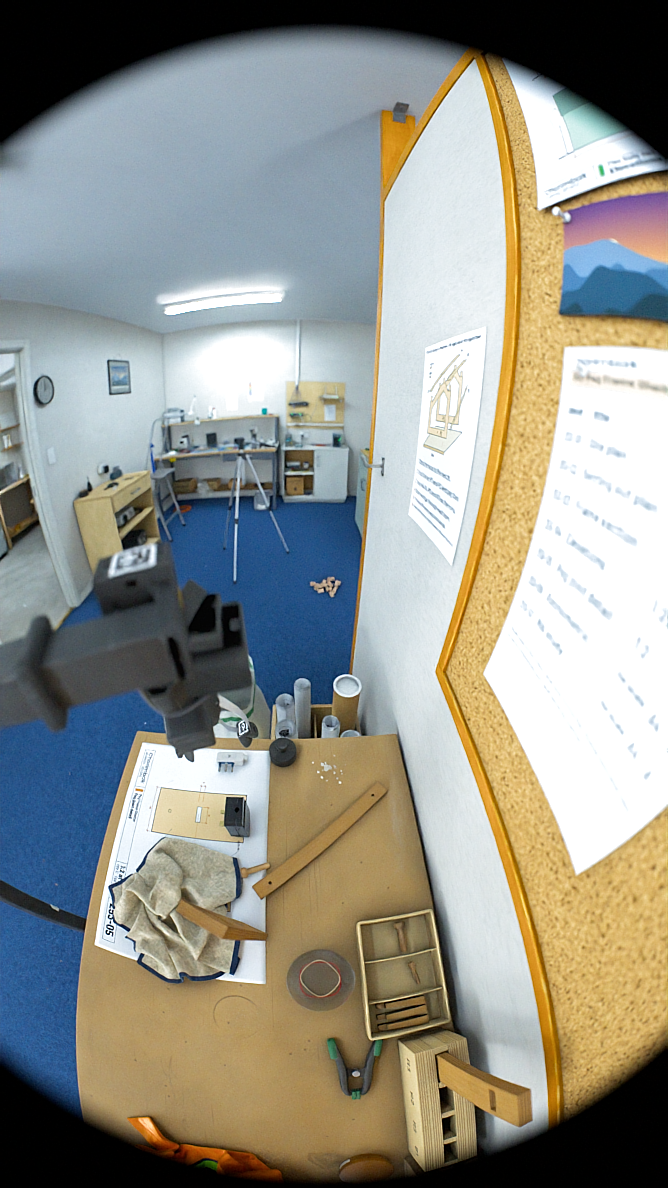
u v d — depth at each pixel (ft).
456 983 0.814
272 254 4.728
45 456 5.461
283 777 1.870
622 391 0.371
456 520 1.314
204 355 11.241
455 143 0.433
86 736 4.382
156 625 0.492
